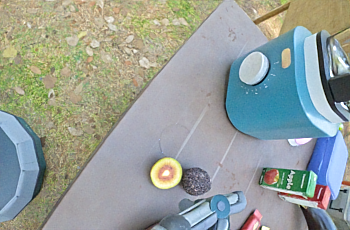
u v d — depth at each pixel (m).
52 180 0.901
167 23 1.352
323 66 0.206
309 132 0.265
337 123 0.271
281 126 0.277
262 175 0.394
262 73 0.271
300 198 0.359
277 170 0.365
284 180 0.337
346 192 1.762
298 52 0.236
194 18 1.475
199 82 0.356
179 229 0.097
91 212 0.245
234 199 0.126
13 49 0.873
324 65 0.205
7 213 0.609
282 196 0.406
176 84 0.333
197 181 0.277
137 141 0.290
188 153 0.326
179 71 0.340
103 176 0.260
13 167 0.635
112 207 0.259
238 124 0.349
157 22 1.315
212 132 0.354
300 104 0.224
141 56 1.228
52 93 0.958
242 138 0.386
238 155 0.375
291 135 0.306
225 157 0.360
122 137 0.281
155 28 1.301
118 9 1.193
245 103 0.313
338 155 0.466
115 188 0.265
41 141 0.903
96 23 1.115
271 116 0.275
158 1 1.344
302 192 0.293
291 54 0.238
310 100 0.228
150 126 0.302
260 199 0.391
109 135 0.273
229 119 0.376
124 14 1.210
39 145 0.817
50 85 0.957
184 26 1.418
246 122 0.328
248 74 0.293
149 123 0.302
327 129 0.250
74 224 0.231
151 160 0.296
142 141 0.293
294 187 0.311
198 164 0.332
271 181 0.364
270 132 0.320
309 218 0.413
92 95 1.061
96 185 0.254
